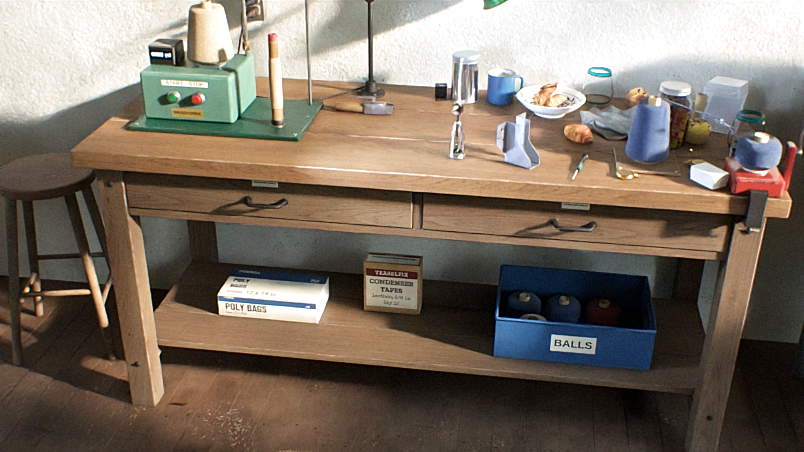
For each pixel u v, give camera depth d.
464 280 3.270
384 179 2.332
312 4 2.883
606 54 2.833
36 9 3.011
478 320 2.936
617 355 2.699
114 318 3.275
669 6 2.743
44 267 3.485
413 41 2.894
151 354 2.770
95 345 3.125
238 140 2.495
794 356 3.139
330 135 2.539
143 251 2.653
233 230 3.300
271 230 3.280
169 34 2.991
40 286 3.219
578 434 2.757
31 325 3.226
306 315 2.895
